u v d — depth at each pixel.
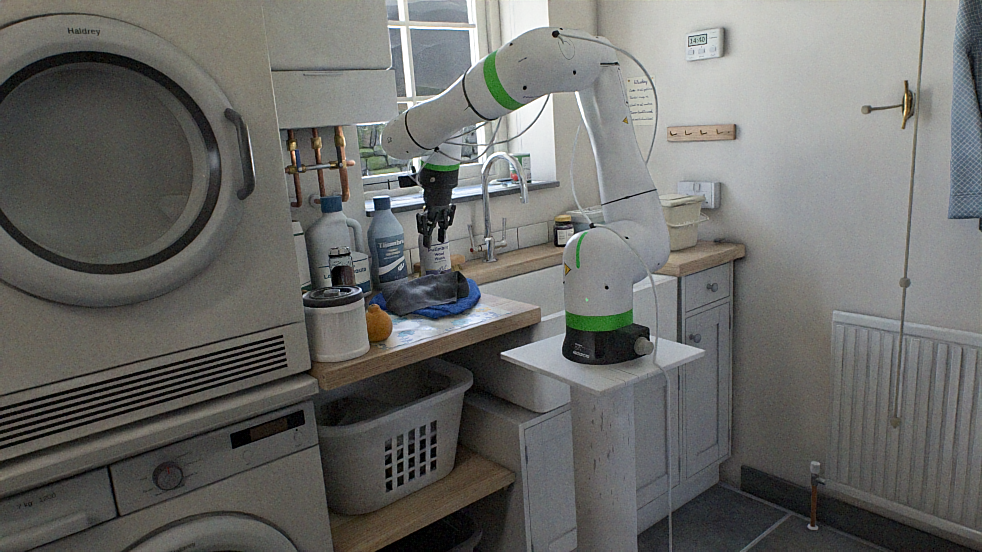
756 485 2.419
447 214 1.875
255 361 1.310
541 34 1.285
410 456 1.710
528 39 1.290
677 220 2.214
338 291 1.431
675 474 2.268
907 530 2.042
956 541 1.956
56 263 1.049
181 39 1.152
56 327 1.093
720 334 2.327
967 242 1.787
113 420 1.166
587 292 1.314
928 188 1.832
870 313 2.013
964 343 1.781
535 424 1.818
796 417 2.263
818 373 2.174
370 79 1.698
